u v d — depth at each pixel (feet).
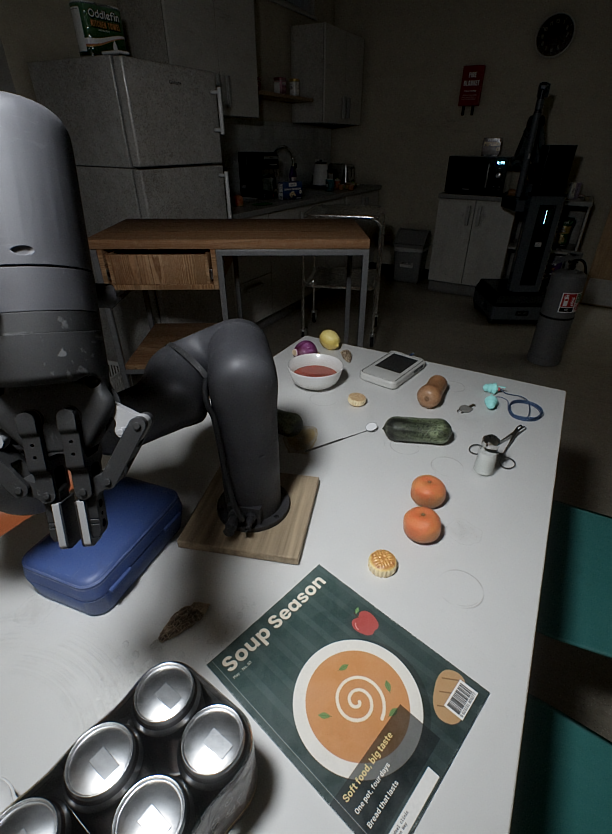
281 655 1.861
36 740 1.601
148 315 7.373
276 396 2.085
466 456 3.064
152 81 6.474
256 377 1.925
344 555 2.326
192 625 1.957
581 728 2.435
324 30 11.574
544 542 2.413
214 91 7.415
